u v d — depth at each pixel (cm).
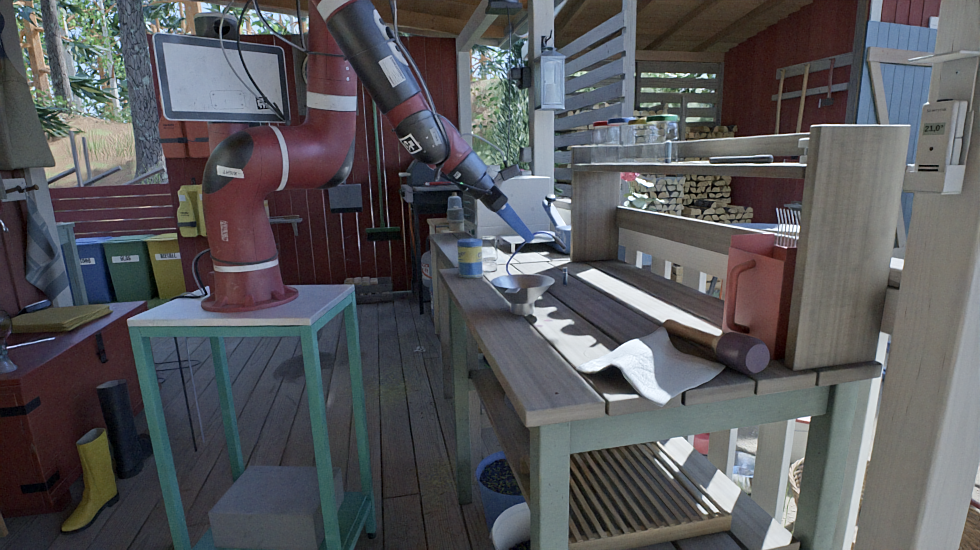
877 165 67.4
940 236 63.2
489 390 140.9
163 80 98.3
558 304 109.2
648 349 73.5
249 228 109.5
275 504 124.6
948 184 58.6
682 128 491.8
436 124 98.1
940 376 64.4
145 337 108.3
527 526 133.9
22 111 217.0
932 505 67.7
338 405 231.4
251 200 107.1
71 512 160.6
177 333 106.4
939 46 61.4
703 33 505.5
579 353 81.3
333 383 255.1
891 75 380.8
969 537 128.7
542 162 227.0
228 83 106.3
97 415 186.6
